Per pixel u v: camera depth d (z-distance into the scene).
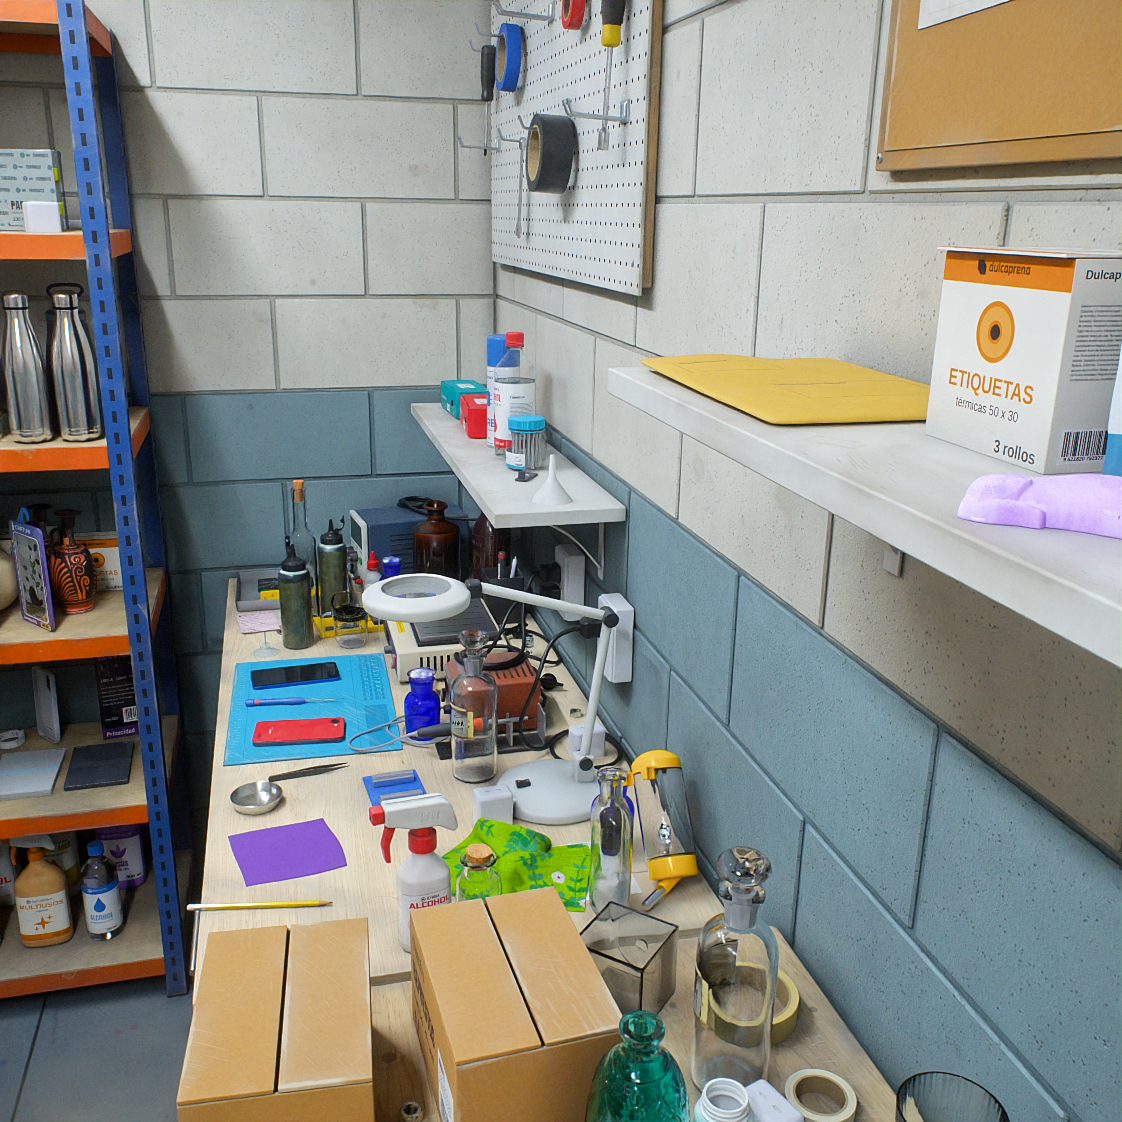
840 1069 0.998
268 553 2.510
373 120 2.291
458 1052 0.847
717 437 0.714
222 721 1.807
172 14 2.146
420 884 1.223
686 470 1.386
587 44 1.603
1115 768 0.694
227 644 2.124
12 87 2.117
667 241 1.402
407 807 1.202
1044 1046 0.779
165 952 2.281
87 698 2.507
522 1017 0.884
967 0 0.764
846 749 1.030
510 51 1.942
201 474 2.421
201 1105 0.801
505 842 1.423
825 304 1.015
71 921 2.332
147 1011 2.276
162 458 2.390
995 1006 0.831
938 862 0.892
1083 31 0.662
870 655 0.976
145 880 2.544
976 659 0.826
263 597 2.340
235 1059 0.837
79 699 2.504
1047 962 0.770
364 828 1.502
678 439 1.407
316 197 2.312
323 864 1.416
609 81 1.438
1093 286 0.543
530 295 2.147
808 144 1.029
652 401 0.832
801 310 1.061
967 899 0.857
